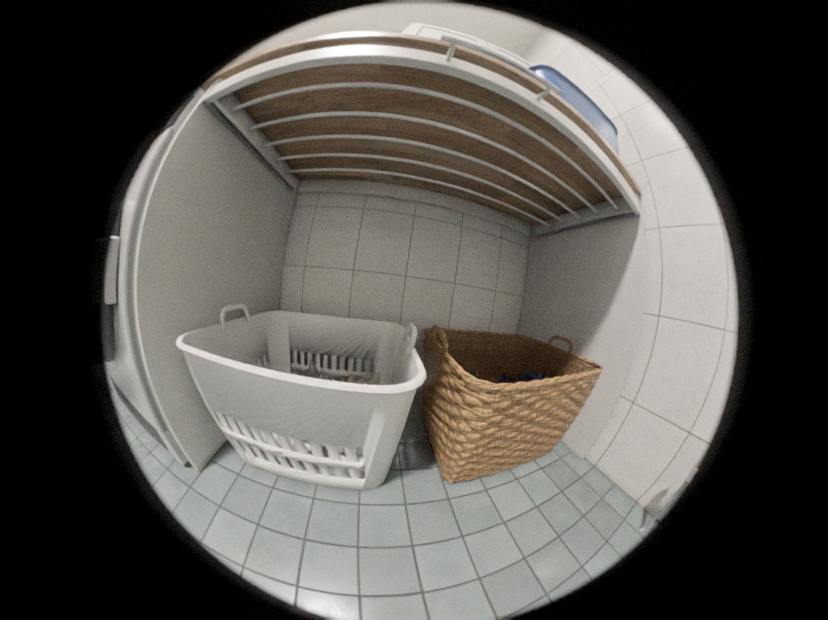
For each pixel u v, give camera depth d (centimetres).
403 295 67.0
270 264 47.7
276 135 23.5
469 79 10.6
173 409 10.4
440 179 51.5
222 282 27.3
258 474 20.1
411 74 13.2
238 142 15.4
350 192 55.1
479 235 68.5
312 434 20.1
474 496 27.0
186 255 15.0
